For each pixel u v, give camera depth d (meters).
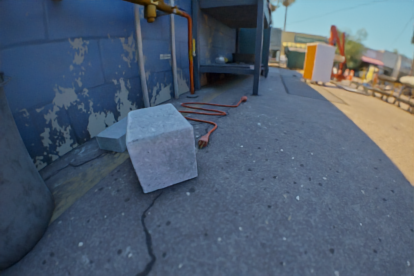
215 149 0.500
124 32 0.574
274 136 0.585
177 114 0.379
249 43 2.419
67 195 0.287
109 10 0.461
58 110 0.390
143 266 0.192
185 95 1.158
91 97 0.514
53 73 0.345
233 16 1.242
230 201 0.321
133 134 0.283
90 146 0.496
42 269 0.135
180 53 1.051
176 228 0.260
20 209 0.149
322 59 1.961
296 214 0.286
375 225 0.234
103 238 0.220
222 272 0.196
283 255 0.216
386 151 0.493
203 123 0.681
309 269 0.189
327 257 0.201
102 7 0.426
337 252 0.205
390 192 0.304
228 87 1.461
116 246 0.212
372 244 0.201
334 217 0.269
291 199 0.322
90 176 0.356
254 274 0.192
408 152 0.483
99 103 0.557
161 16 0.761
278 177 0.387
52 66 0.334
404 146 0.532
